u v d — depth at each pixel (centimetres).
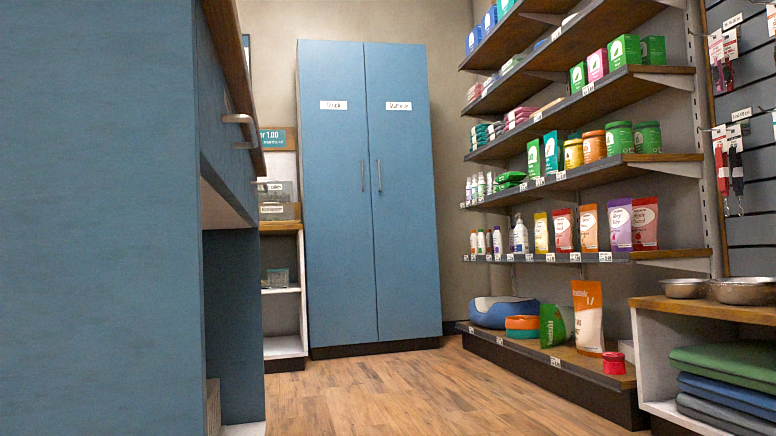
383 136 298.0
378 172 292.1
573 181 202.7
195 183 43.7
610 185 215.2
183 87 44.1
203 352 43.6
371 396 206.7
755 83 150.5
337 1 345.7
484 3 347.0
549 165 207.8
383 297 291.2
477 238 286.9
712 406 128.1
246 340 151.9
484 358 265.9
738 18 153.6
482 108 296.8
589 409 174.6
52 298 40.7
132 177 42.7
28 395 39.9
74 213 41.5
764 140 147.3
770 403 112.4
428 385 219.1
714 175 165.9
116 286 41.8
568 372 179.4
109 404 41.1
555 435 153.9
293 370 259.9
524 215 292.5
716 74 152.2
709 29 164.5
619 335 213.2
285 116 332.3
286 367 259.3
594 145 178.4
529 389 204.9
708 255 163.4
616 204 171.5
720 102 161.4
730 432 123.5
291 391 221.1
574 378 183.0
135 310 42.0
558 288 259.2
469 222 355.5
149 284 42.4
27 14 41.8
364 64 331.3
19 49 41.5
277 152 327.0
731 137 153.5
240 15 330.6
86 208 41.7
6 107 40.9
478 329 267.0
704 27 165.8
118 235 42.1
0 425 39.3
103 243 41.8
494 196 254.0
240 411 150.1
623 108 205.2
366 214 292.5
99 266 41.6
